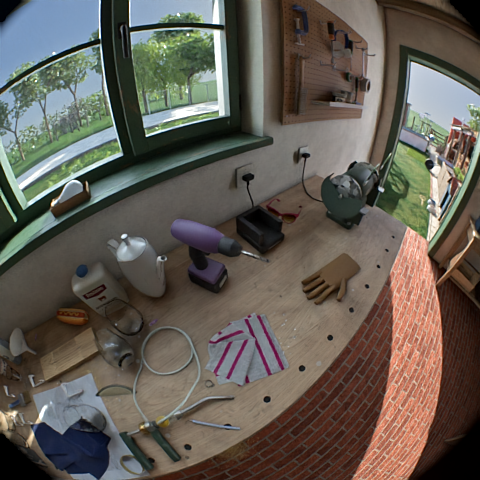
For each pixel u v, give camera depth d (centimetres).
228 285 59.2
